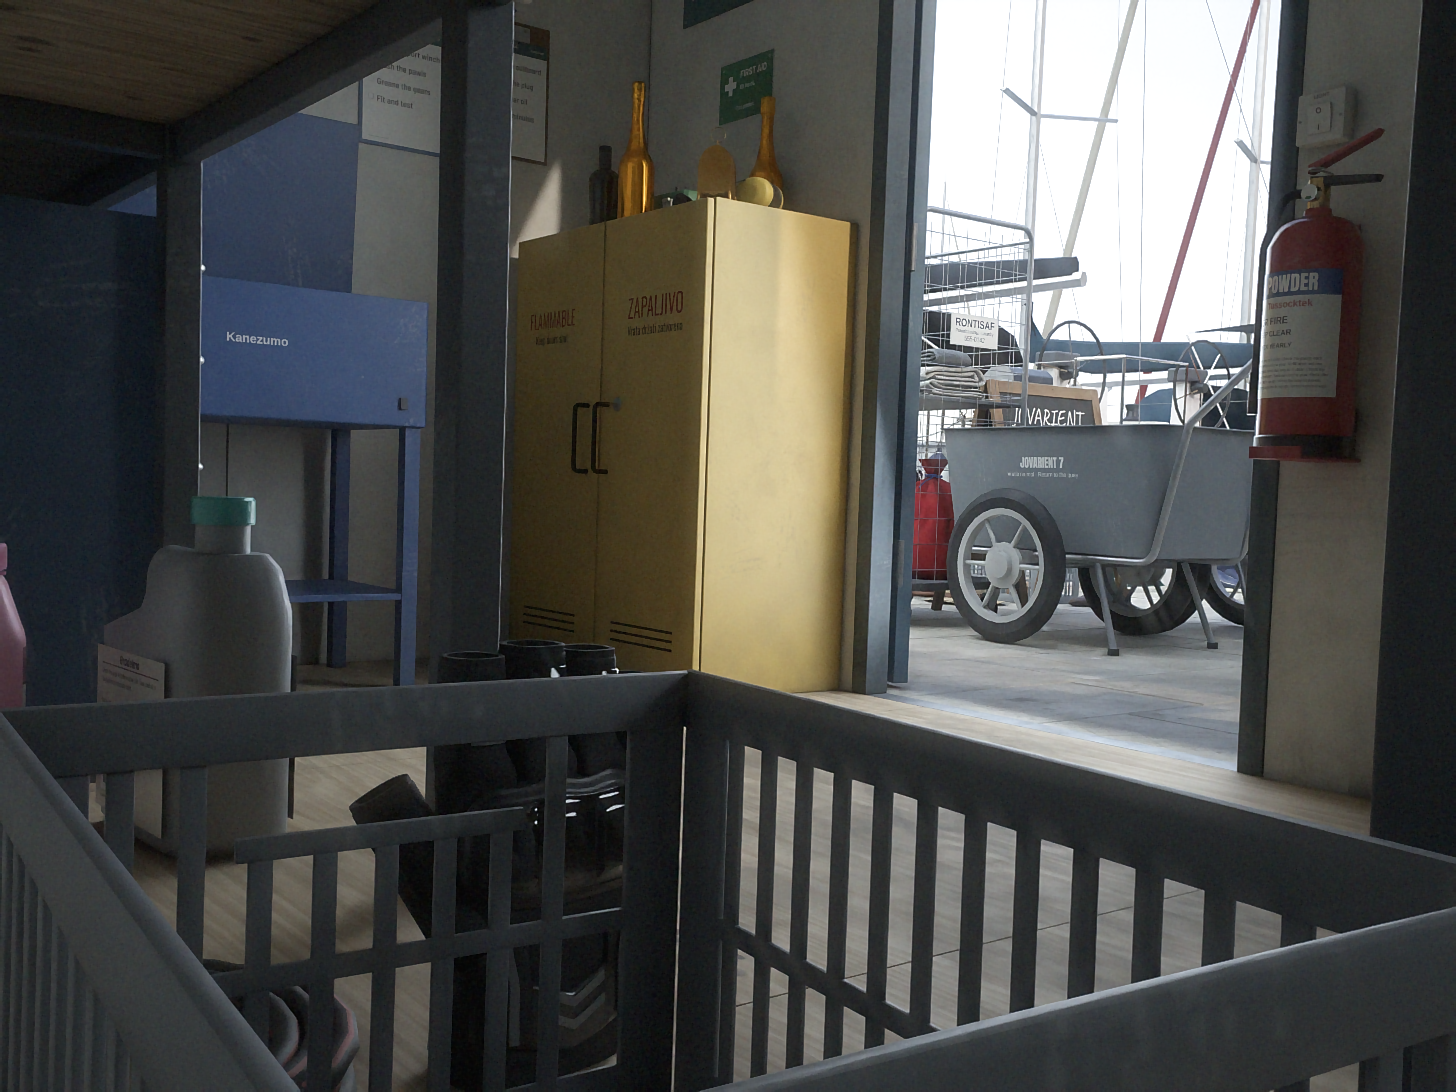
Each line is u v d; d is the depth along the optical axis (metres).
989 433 4.623
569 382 3.459
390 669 3.406
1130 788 0.442
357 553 3.509
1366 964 0.292
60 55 1.333
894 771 0.537
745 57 3.607
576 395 3.433
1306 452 2.214
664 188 3.898
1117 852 0.446
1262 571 2.447
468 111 1.006
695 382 3.038
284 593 1.130
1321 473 2.366
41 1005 0.381
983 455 4.655
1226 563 4.466
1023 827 0.480
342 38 1.197
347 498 3.391
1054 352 11.735
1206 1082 0.265
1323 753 2.365
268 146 3.243
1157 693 3.458
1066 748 2.655
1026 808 0.479
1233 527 4.369
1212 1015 0.265
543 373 3.560
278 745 0.558
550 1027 0.636
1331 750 2.354
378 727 0.580
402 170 3.522
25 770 0.407
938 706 3.112
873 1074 0.219
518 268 3.661
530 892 0.702
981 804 0.497
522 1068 0.710
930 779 0.520
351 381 2.963
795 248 3.155
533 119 3.733
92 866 0.314
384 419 3.012
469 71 1.005
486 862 0.690
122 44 1.288
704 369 3.023
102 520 1.614
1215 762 2.568
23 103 1.493
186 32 1.244
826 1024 0.577
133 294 1.620
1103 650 4.391
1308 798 2.289
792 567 3.207
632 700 0.647
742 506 3.107
